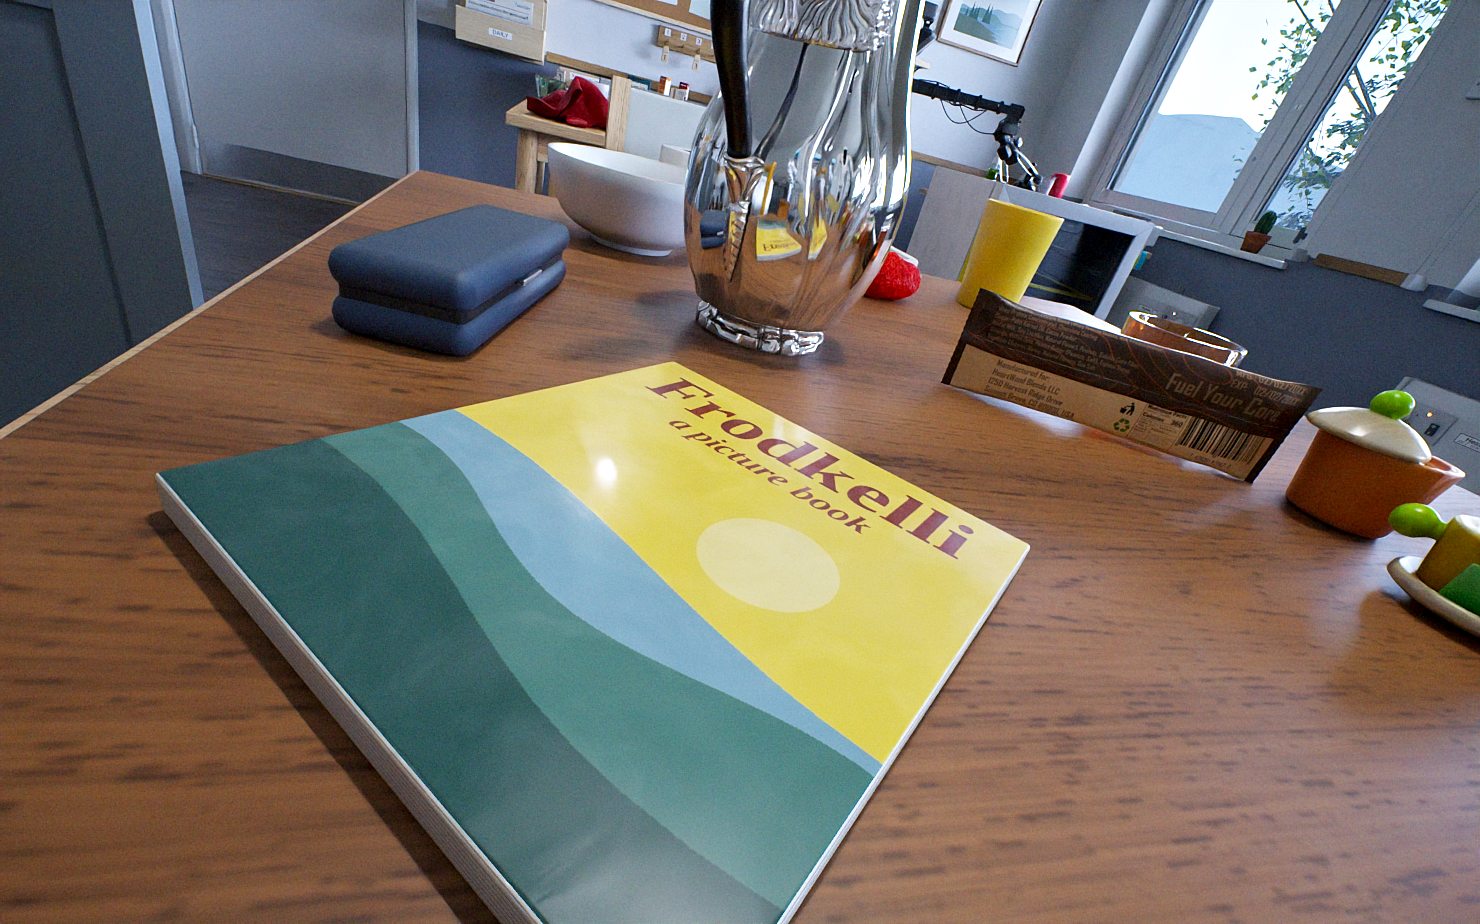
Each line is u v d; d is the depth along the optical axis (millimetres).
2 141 693
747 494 209
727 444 236
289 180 3190
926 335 511
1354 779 177
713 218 337
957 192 1906
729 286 354
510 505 174
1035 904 124
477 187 607
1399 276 2185
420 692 119
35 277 764
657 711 128
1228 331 2705
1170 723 179
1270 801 163
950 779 145
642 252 520
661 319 387
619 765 116
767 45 311
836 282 348
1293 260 2439
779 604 165
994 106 2644
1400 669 234
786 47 305
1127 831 144
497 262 286
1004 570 205
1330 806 166
